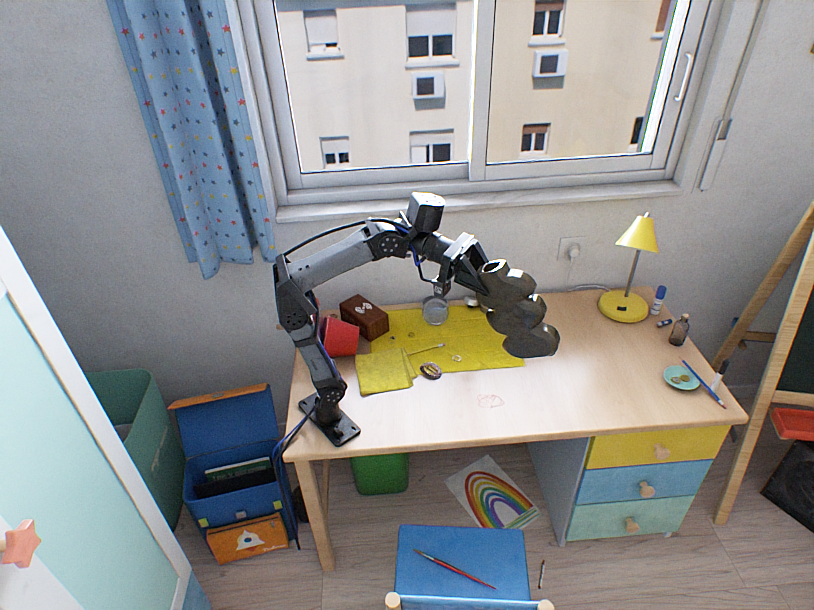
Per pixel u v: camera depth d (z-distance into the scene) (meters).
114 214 1.534
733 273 1.827
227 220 1.436
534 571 1.689
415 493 1.923
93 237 1.573
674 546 1.735
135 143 1.417
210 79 1.285
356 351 1.591
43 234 1.556
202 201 1.416
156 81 1.179
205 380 1.951
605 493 1.538
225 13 1.140
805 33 1.371
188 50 1.170
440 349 1.583
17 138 1.387
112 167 1.451
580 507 1.574
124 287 1.685
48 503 0.867
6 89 1.315
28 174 1.446
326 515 1.697
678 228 1.701
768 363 1.521
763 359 2.098
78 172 1.453
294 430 1.366
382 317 1.601
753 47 1.372
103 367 1.879
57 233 1.557
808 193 1.658
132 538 1.130
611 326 1.636
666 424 1.338
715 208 1.666
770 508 1.826
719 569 1.672
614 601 1.610
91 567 0.974
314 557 1.752
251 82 1.373
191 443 1.676
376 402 1.430
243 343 1.859
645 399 1.403
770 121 1.507
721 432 1.403
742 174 1.601
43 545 0.848
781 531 1.761
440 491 1.925
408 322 1.687
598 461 1.442
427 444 1.318
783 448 2.013
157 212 1.540
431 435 1.337
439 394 1.444
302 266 1.097
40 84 1.314
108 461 1.058
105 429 1.047
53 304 1.705
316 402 1.359
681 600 1.605
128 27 1.182
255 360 1.910
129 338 1.809
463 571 1.346
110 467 1.064
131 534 1.127
